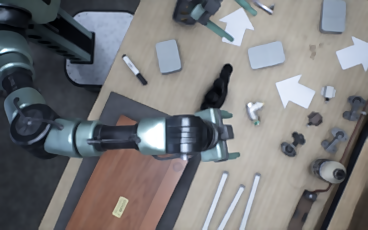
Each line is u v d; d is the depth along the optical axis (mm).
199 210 1275
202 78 1298
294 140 1241
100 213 1282
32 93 779
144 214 1270
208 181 1278
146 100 1310
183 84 1303
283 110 1270
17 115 738
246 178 1268
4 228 2231
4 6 890
